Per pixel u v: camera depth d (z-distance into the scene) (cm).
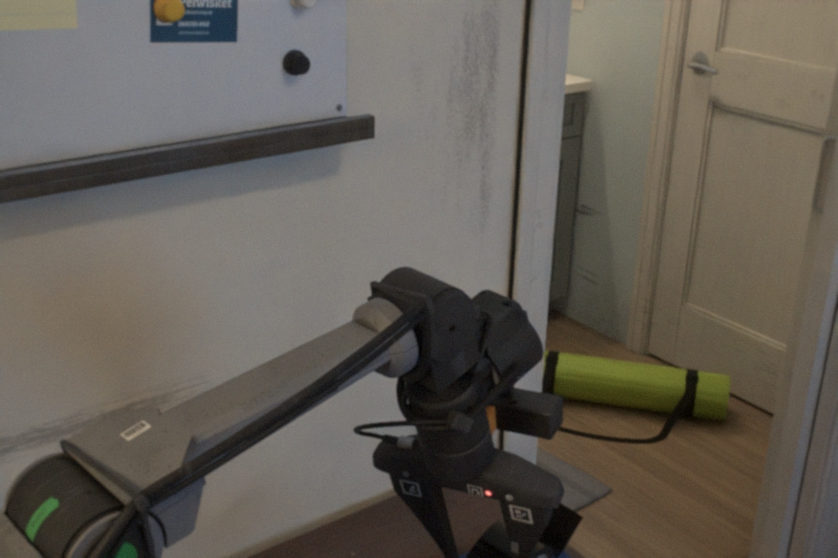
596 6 321.3
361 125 106.6
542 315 140.9
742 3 280.8
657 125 310.3
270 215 110.6
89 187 91.1
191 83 99.3
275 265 113.2
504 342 78.5
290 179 110.7
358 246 119.3
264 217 110.3
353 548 123.1
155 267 104.4
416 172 120.9
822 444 210.1
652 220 320.4
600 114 329.9
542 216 134.4
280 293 114.8
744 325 304.3
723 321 309.3
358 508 133.6
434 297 71.4
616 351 339.4
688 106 301.5
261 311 114.1
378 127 115.5
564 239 347.1
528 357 79.6
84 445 61.1
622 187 329.3
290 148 102.3
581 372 301.8
